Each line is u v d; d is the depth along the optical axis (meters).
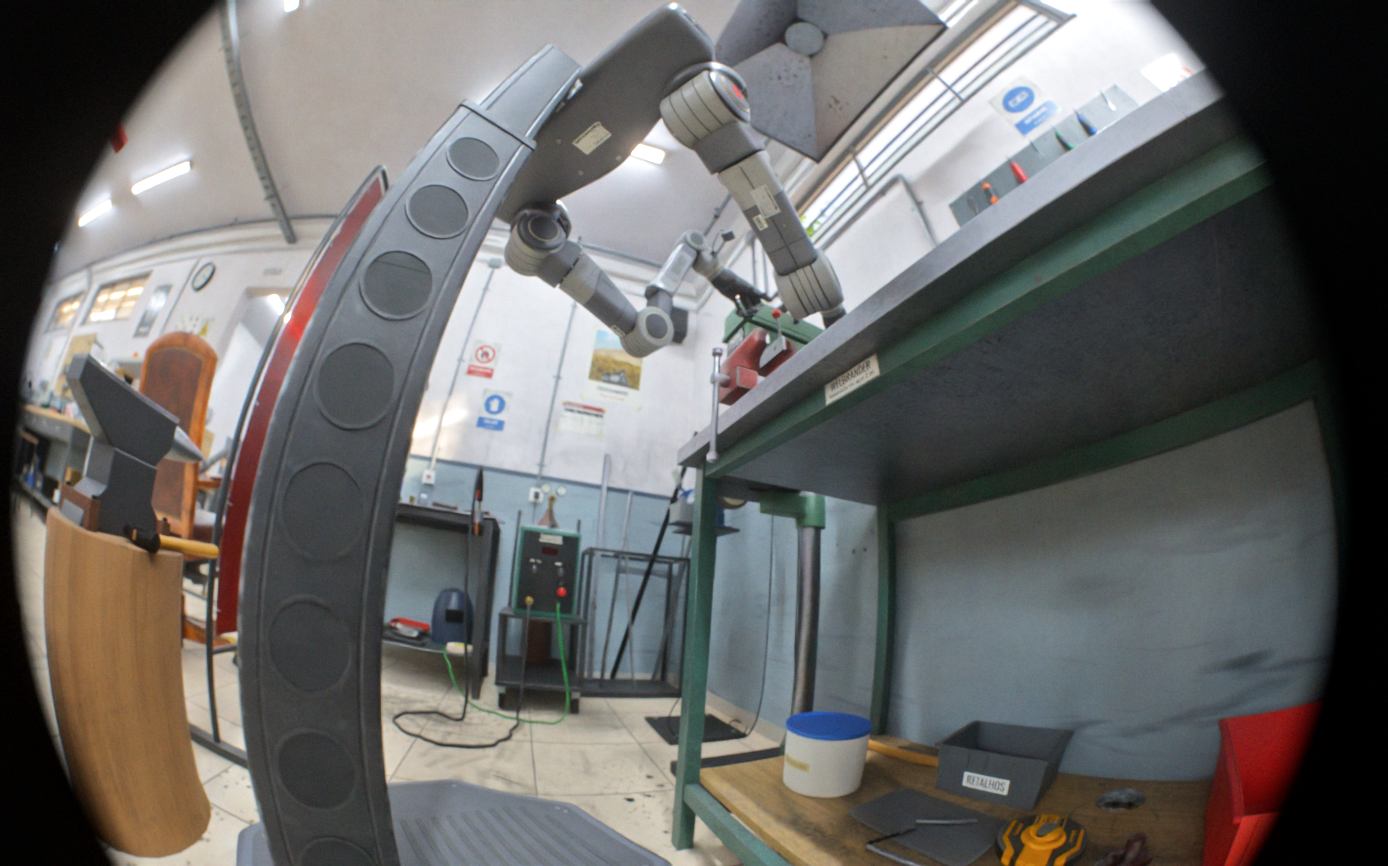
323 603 0.181
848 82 0.879
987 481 0.773
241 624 0.132
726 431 0.706
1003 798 0.421
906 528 1.064
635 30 0.296
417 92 1.166
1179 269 0.125
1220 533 0.236
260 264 1.683
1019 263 0.238
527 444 2.437
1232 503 0.211
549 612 1.650
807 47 0.822
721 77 0.335
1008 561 0.736
